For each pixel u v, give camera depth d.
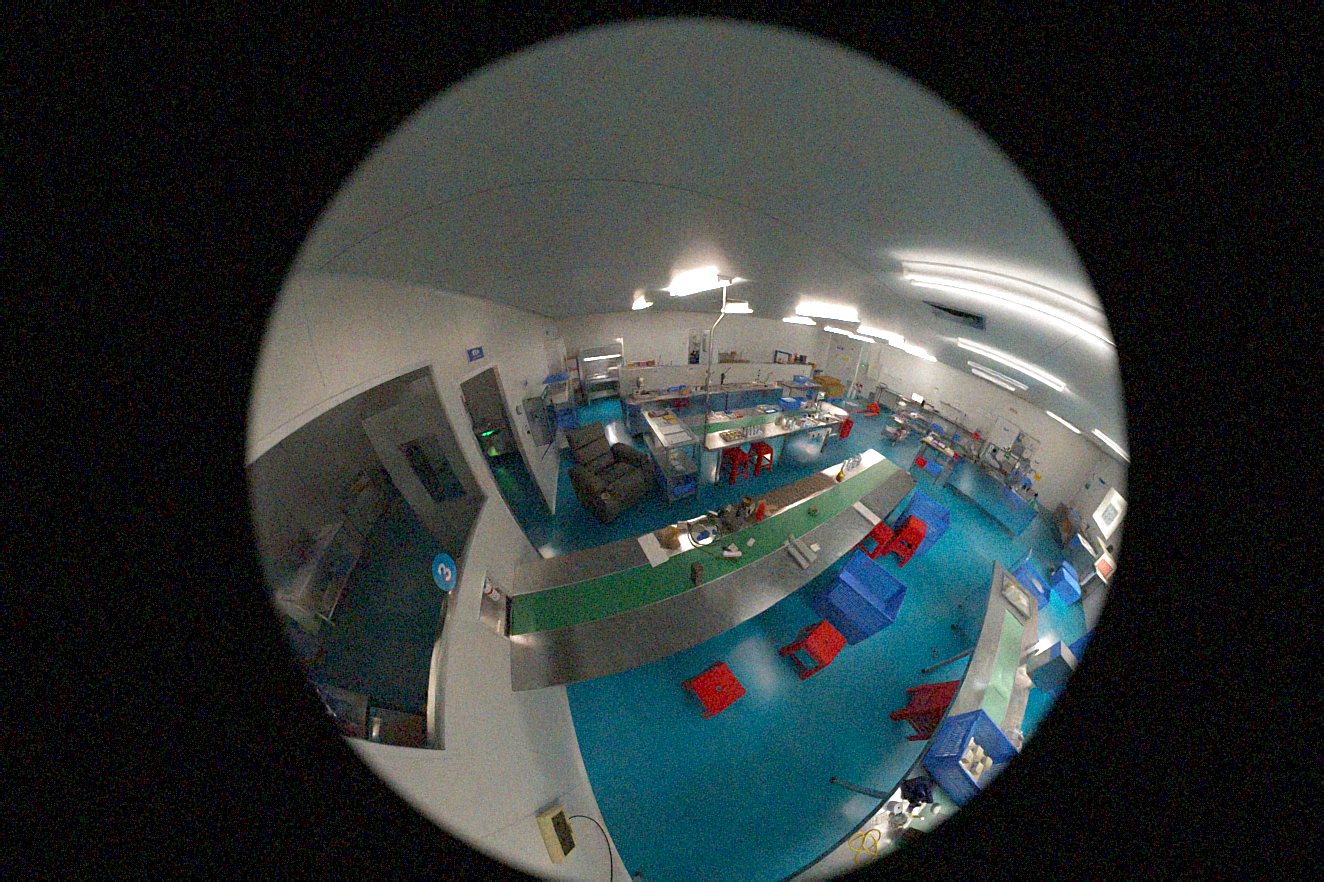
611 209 0.518
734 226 0.678
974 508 2.634
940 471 3.209
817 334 9.296
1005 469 3.498
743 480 3.607
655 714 1.110
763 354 8.775
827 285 1.368
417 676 0.727
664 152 0.258
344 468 1.418
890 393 7.684
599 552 1.597
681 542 1.717
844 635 1.490
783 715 1.049
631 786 0.608
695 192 0.442
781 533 1.775
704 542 1.720
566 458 4.048
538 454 2.797
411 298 0.496
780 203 0.447
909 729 0.603
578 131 0.153
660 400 4.523
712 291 2.589
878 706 0.892
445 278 0.616
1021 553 1.429
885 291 1.026
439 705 0.271
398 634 0.930
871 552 2.299
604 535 2.632
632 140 0.209
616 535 2.645
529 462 2.351
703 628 1.158
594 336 6.044
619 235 0.763
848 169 0.208
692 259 1.212
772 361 9.140
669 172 0.340
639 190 0.420
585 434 2.826
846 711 0.952
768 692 1.230
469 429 1.149
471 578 0.837
